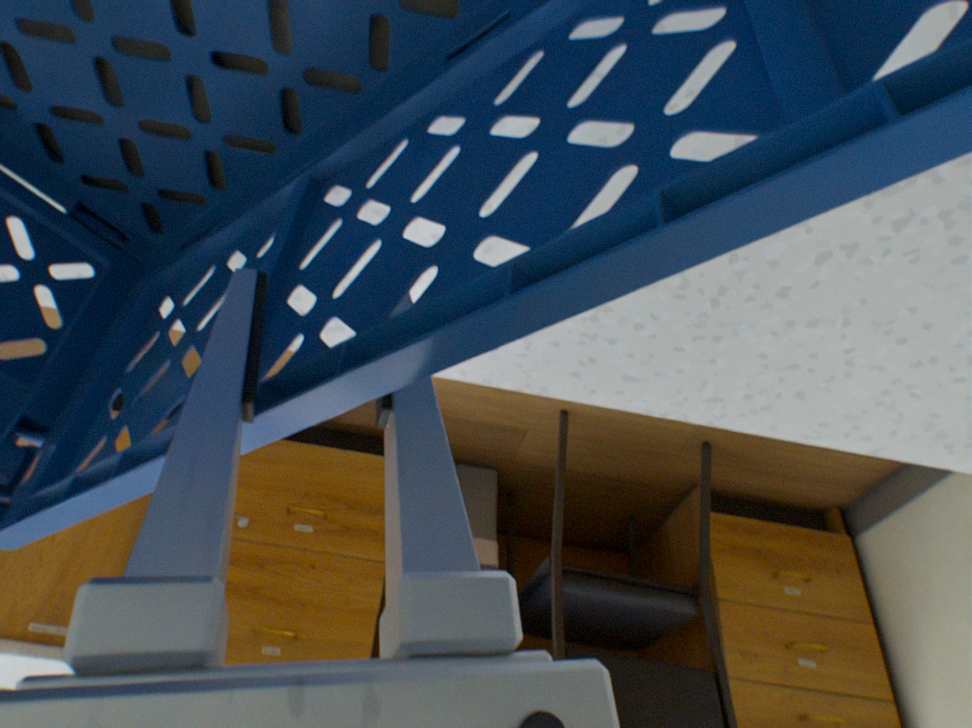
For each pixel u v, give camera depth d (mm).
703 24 193
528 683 86
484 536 2027
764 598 1927
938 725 1700
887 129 76
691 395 325
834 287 265
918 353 289
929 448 342
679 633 2089
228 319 132
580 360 312
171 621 94
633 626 1855
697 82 206
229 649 1598
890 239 245
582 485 2219
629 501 2274
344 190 248
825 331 284
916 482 1909
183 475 110
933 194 229
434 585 106
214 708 76
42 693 74
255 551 1746
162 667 93
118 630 92
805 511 2220
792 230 245
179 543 103
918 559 1859
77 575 1634
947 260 250
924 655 1781
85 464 1802
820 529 2189
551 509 2365
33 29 211
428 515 116
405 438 125
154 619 94
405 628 102
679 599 1753
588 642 1990
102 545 1686
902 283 260
